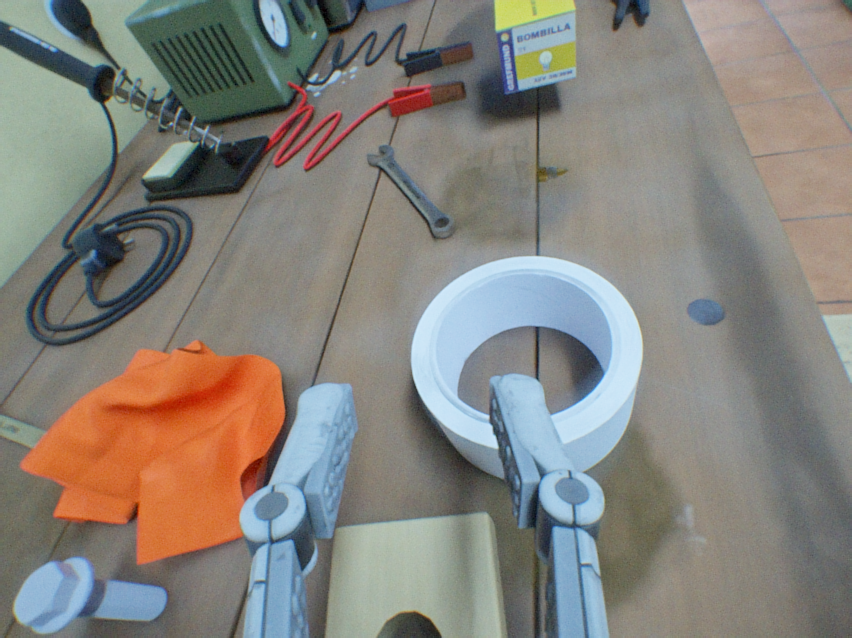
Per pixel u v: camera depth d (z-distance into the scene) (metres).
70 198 0.546
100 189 0.486
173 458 0.221
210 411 0.268
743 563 0.167
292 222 0.382
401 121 0.432
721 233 0.255
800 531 0.168
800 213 1.295
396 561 0.182
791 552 0.165
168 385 0.230
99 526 0.255
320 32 0.583
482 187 0.338
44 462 0.219
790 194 1.344
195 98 0.519
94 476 0.229
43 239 0.495
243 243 0.383
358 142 0.431
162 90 0.680
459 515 0.186
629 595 0.170
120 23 0.619
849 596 0.154
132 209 0.479
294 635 0.067
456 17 0.545
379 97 0.475
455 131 0.396
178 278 0.379
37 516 0.270
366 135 0.435
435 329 0.213
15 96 0.495
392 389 0.255
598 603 0.068
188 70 0.491
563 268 0.213
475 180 0.346
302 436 0.100
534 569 0.184
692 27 0.390
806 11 1.859
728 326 0.223
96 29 0.565
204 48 0.468
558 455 0.093
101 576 0.236
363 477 0.229
